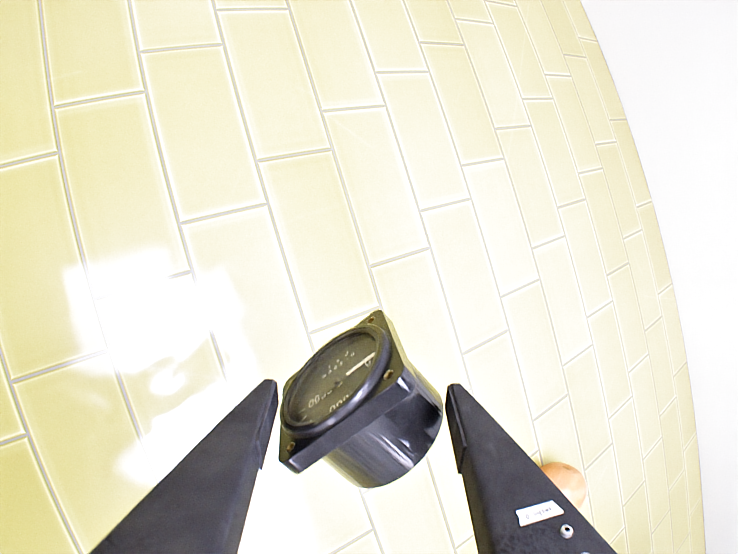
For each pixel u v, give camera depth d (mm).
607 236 650
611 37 714
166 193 344
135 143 335
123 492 300
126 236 325
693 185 677
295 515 364
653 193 744
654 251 731
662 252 748
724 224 648
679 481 718
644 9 645
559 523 114
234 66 385
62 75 308
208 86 371
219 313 356
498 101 559
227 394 351
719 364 707
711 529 764
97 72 323
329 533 377
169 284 338
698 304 721
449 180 496
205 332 348
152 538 105
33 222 290
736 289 655
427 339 455
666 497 688
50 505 271
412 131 478
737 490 706
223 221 366
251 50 395
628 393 638
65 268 300
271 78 402
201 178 360
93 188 316
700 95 620
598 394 595
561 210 596
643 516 642
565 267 585
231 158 375
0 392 265
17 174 286
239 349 360
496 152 542
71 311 299
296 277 393
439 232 479
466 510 456
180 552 102
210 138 367
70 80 311
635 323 667
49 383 284
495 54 571
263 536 348
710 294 698
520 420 510
